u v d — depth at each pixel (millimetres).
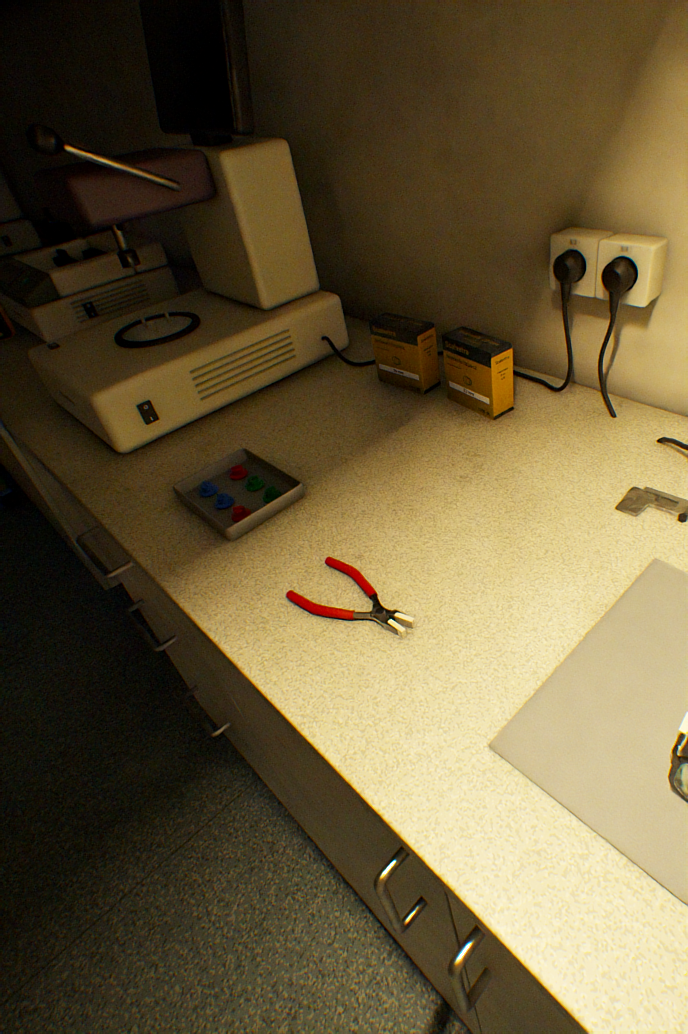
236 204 855
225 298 1040
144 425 838
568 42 647
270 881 1216
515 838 391
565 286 742
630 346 788
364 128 916
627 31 602
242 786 1383
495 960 474
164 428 862
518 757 432
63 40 1451
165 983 1098
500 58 709
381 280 1076
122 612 1875
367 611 563
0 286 1246
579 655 496
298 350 978
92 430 881
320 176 1046
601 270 717
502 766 431
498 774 426
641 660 486
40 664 1740
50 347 924
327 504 702
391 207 963
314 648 534
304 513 693
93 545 1743
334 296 995
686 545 588
